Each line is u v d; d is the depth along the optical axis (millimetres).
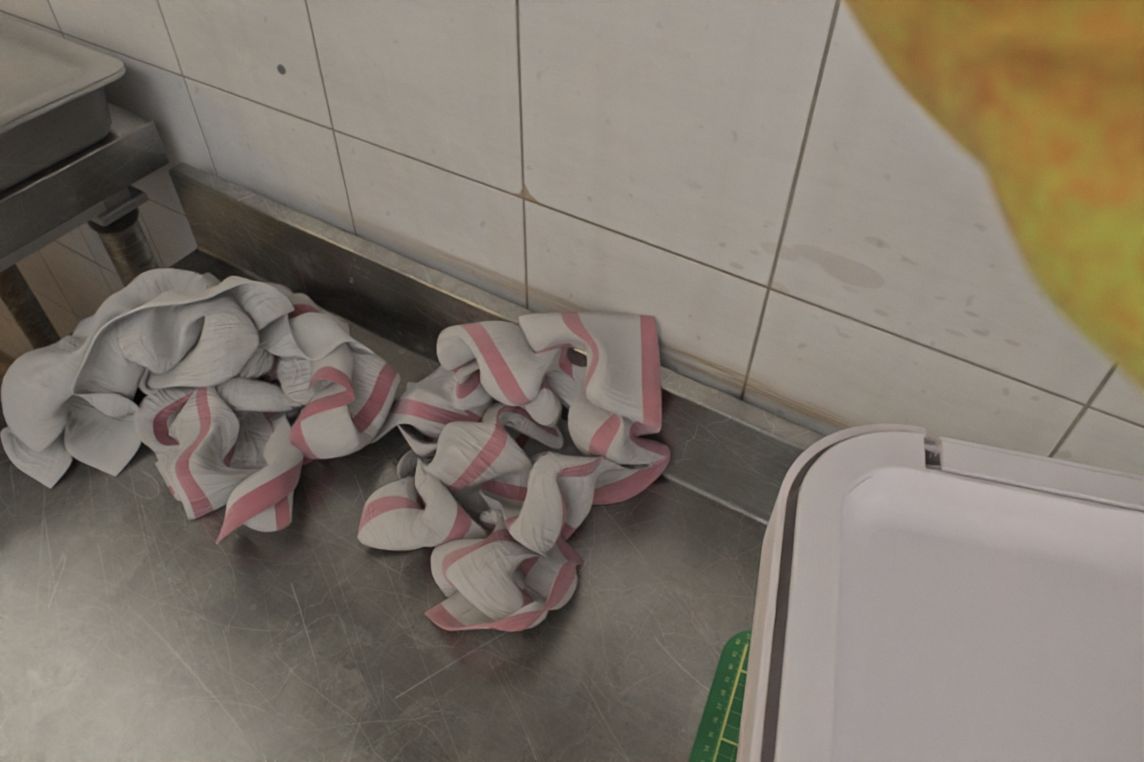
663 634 572
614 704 537
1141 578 230
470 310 679
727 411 586
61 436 685
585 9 488
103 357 664
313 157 737
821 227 492
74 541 629
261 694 543
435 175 659
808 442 565
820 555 221
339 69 643
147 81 814
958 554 237
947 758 197
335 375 644
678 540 626
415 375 753
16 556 619
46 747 519
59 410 669
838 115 442
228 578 606
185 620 582
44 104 702
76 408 699
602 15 484
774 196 497
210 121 795
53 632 575
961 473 240
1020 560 235
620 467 623
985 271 450
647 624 577
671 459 653
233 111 762
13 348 1863
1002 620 222
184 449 632
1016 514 238
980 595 227
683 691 543
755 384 605
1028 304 448
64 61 771
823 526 228
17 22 828
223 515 645
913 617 223
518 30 526
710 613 583
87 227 1145
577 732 525
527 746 519
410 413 656
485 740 522
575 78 524
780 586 239
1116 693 207
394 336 775
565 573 566
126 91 849
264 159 783
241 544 626
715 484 642
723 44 453
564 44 512
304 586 601
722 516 641
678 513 643
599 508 648
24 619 582
